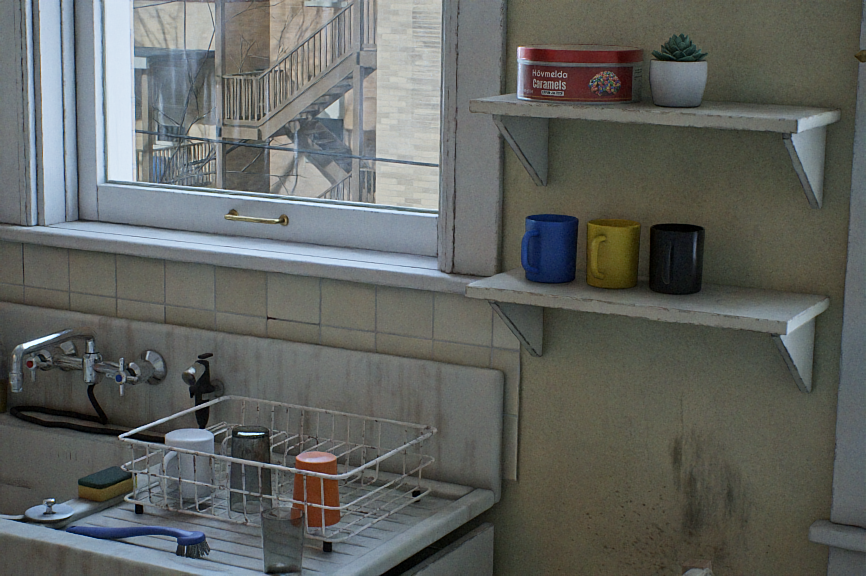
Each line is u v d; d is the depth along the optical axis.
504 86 2.799
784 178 2.613
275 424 3.076
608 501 2.838
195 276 3.146
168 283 3.178
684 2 2.642
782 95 2.594
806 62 2.569
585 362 2.817
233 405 3.113
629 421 2.797
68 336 3.106
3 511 3.255
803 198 2.604
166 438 2.780
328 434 3.027
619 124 2.723
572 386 2.835
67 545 2.585
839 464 2.624
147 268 3.195
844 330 2.587
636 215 2.735
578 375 2.827
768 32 2.589
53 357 3.220
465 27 2.799
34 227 3.283
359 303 2.992
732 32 2.615
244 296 3.103
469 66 2.807
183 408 3.167
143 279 3.203
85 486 2.797
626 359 2.782
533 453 2.889
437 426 2.921
